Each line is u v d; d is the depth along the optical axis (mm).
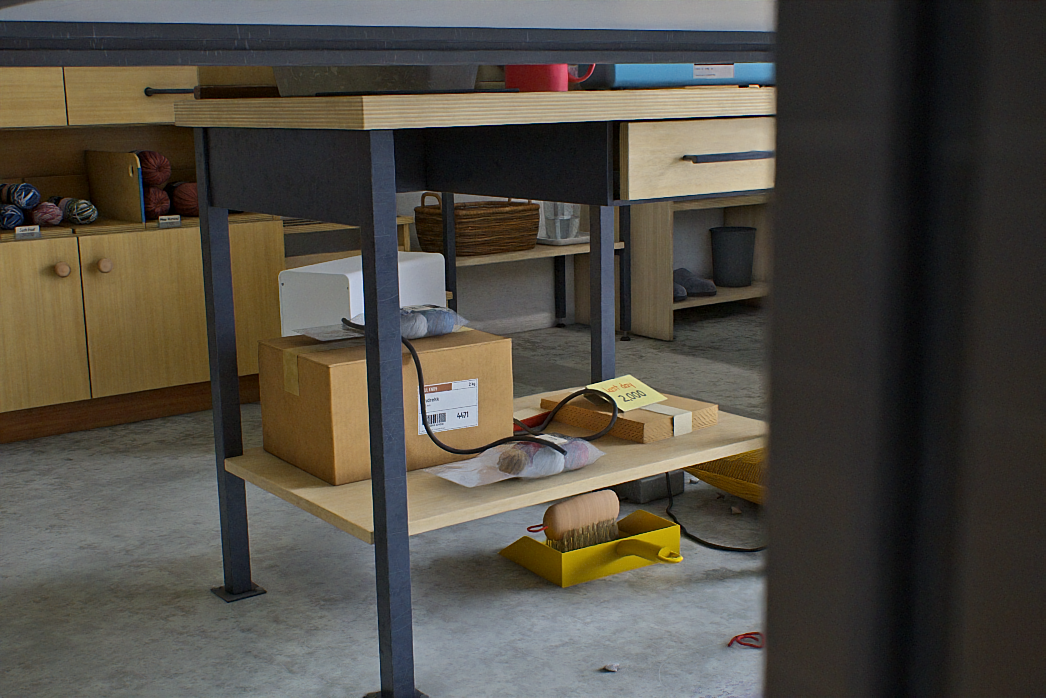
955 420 116
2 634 1865
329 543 2217
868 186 111
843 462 116
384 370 1532
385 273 1514
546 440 1824
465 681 1684
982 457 105
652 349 3821
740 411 3064
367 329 1538
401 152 2052
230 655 1778
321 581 2043
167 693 1668
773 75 117
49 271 2859
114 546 2225
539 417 2096
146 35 1112
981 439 104
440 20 1174
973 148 111
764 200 4233
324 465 1806
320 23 1181
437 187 2065
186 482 2589
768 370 122
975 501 106
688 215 4510
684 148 1774
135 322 2990
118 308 2962
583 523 2113
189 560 2149
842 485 117
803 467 120
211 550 2195
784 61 116
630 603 1929
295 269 2777
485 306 4057
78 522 2356
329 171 1574
